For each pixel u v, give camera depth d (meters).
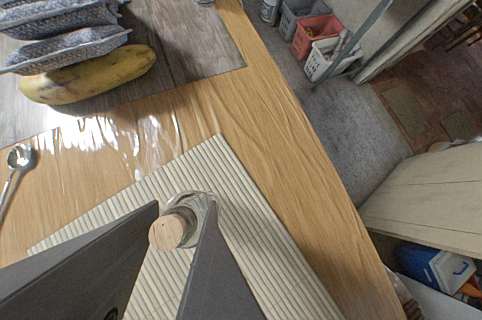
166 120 0.180
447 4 0.745
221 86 0.198
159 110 0.182
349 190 1.208
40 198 0.146
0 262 0.127
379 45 1.167
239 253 0.151
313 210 0.171
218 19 0.227
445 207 0.682
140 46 0.169
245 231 0.156
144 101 0.183
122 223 0.059
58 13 0.109
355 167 1.262
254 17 1.581
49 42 0.114
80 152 0.161
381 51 1.152
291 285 0.148
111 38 0.136
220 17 0.229
